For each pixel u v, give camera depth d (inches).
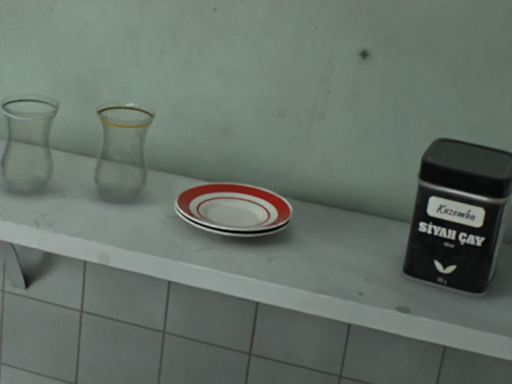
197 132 48.82
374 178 46.20
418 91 44.38
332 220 45.92
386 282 41.14
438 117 44.36
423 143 44.92
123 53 49.10
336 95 45.81
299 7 45.33
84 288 53.16
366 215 46.50
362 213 46.72
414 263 41.06
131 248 42.91
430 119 44.51
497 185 38.69
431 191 39.97
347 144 46.24
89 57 49.82
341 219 46.04
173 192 47.86
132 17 48.42
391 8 43.83
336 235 44.64
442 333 38.67
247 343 50.54
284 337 49.70
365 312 39.62
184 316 51.44
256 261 42.32
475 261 39.86
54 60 50.56
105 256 43.27
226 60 47.29
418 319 38.88
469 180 39.09
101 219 45.15
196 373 52.09
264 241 43.90
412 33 43.78
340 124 46.11
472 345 38.35
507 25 42.19
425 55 43.83
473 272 40.01
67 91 50.77
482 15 42.46
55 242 43.99
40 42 50.57
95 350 53.98
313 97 46.23
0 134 52.88
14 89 51.84
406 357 47.61
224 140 48.42
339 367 49.04
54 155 51.08
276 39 46.13
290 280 41.03
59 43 50.21
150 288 51.71
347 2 44.47
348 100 45.67
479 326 38.38
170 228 44.64
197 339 51.53
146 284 51.74
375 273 41.77
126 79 49.42
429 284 40.93
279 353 50.04
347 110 45.81
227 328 50.72
